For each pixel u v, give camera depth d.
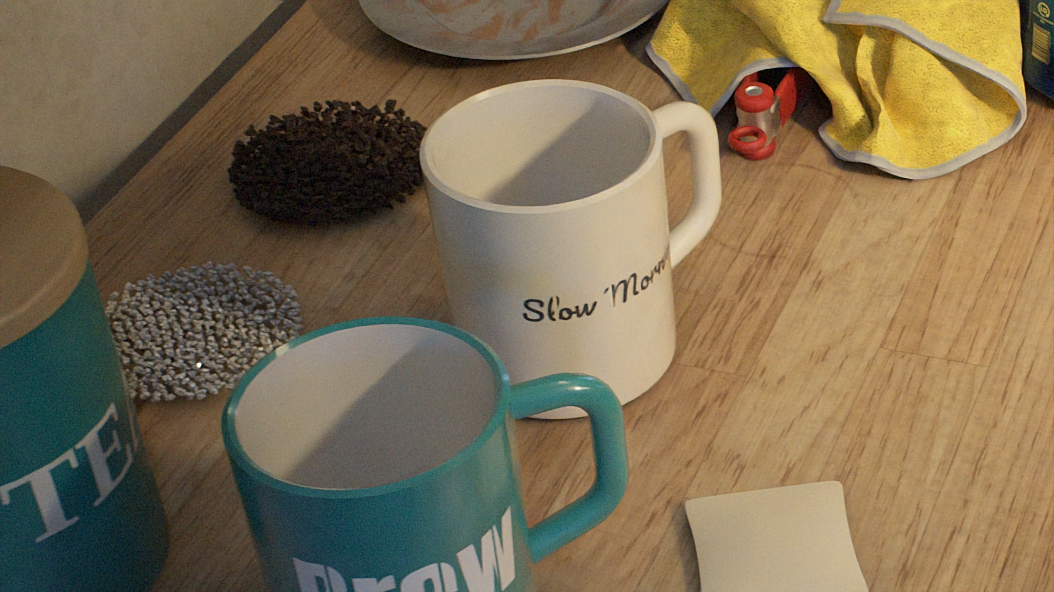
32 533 0.658
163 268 0.846
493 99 0.769
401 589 0.633
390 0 0.979
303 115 0.911
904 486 0.749
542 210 0.713
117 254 0.853
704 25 0.951
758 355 0.805
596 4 0.993
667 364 0.791
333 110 0.915
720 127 0.924
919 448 0.765
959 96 0.903
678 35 0.953
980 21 0.905
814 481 0.751
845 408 0.781
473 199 0.717
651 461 0.759
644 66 0.961
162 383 0.792
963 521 0.736
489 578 0.652
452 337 0.664
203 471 0.756
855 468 0.757
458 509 0.627
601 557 0.723
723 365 0.800
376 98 0.940
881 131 0.890
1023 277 0.842
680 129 0.784
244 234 0.863
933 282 0.840
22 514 0.652
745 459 0.760
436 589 0.639
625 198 0.727
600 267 0.735
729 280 0.840
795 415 0.778
